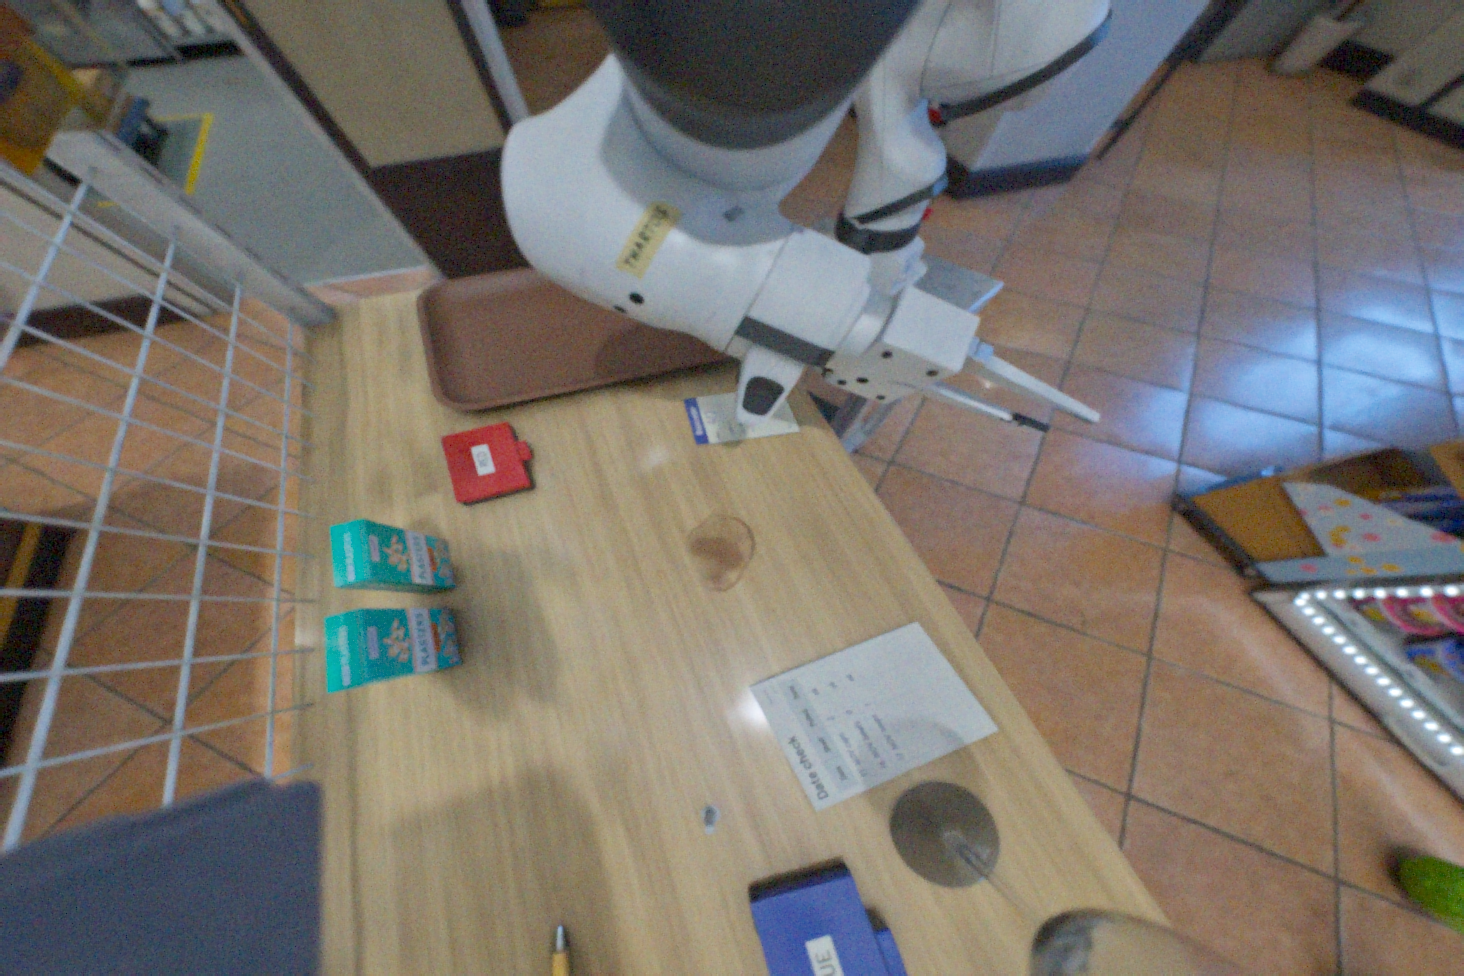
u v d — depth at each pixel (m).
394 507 0.365
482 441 0.379
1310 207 2.111
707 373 0.438
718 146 0.146
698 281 0.195
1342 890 0.904
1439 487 1.005
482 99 1.112
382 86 1.027
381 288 1.790
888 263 0.612
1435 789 0.988
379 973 0.233
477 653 0.310
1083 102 1.815
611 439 0.399
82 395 1.513
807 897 0.237
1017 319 1.722
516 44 3.023
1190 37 2.812
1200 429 1.469
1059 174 2.139
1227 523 1.189
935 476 1.377
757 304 0.198
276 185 2.155
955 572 1.226
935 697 0.296
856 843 0.260
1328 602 1.081
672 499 0.370
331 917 0.243
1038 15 0.341
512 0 3.040
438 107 1.097
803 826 0.264
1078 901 0.248
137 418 1.467
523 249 0.198
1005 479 1.372
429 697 0.296
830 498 0.371
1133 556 1.251
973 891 0.250
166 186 0.332
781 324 0.205
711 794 0.271
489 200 1.345
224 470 1.372
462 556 0.345
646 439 0.399
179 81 2.712
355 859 0.255
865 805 0.269
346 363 0.442
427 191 1.264
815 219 2.040
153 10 2.611
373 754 0.280
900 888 0.250
